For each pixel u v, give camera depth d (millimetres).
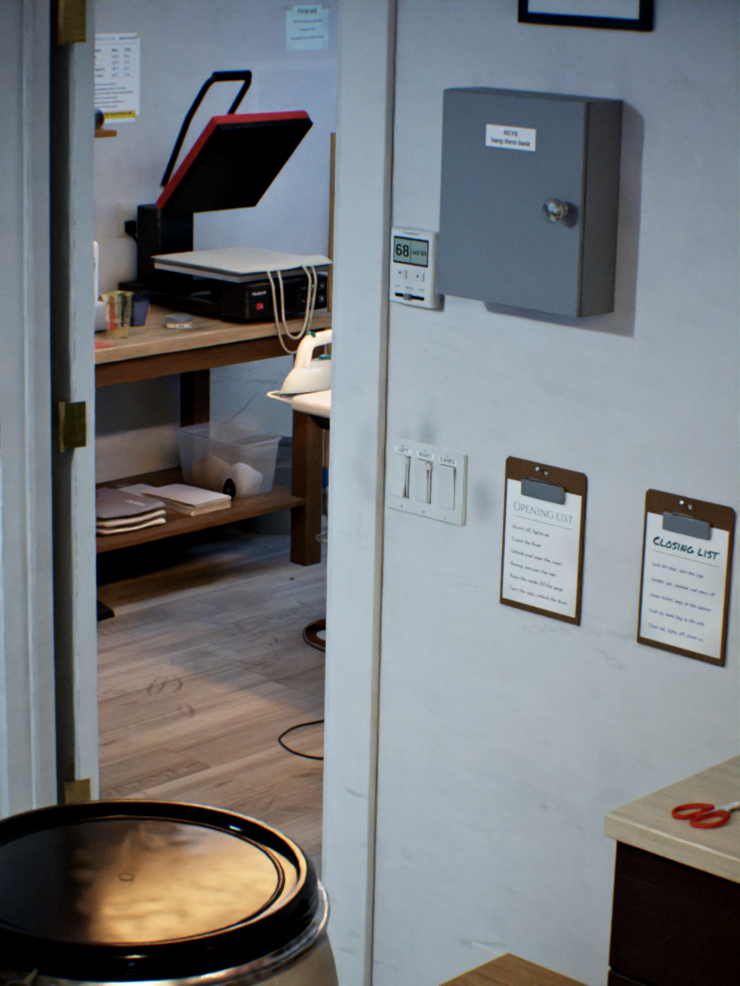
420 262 3371
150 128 7083
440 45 3303
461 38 3273
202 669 6093
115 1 6876
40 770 4430
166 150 7150
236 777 5331
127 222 7062
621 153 3108
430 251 3355
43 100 4133
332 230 7488
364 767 3650
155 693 5894
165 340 6437
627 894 2829
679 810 2821
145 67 7017
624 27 3049
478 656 3459
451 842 3567
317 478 7045
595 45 3106
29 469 4267
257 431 7694
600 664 3292
